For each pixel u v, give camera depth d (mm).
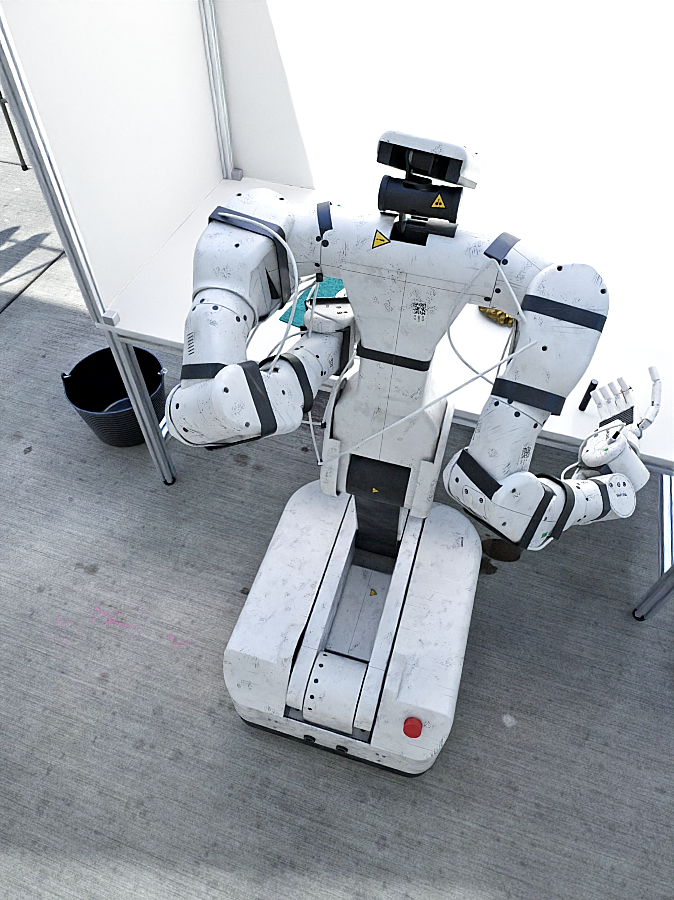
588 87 1465
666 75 1396
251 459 2124
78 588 1811
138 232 1580
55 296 2683
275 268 868
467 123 1618
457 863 1391
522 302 795
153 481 2060
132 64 1385
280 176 1912
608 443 1055
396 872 1379
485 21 1429
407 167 792
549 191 1685
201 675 1655
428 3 1438
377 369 969
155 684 1638
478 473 852
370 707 1260
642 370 1412
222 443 871
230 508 1996
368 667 1301
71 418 2233
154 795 1471
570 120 1533
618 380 1228
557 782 1499
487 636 1734
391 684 1258
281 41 1606
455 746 1550
